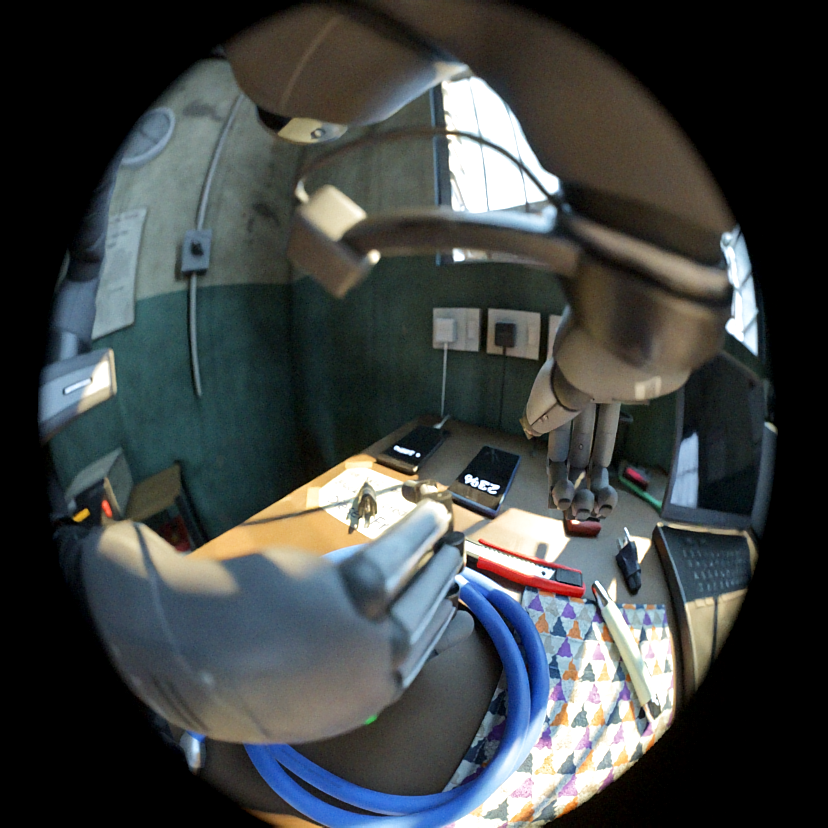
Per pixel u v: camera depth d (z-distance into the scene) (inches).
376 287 24.16
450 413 22.88
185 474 21.82
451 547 3.60
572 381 2.65
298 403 40.62
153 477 15.21
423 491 4.35
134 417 13.01
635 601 3.22
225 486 28.83
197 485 23.85
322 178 24.39
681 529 3.63
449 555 3.40
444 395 22.78
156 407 16.66
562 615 4.20
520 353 16.34
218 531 27.14
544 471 12.14
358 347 27.96
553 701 2.00
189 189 10.72
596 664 2.26
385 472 12.69
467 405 21.60
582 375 2.27
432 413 24.11
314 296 31.00
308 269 2.07
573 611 4.16
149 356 14.45
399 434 17.64
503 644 3.71
